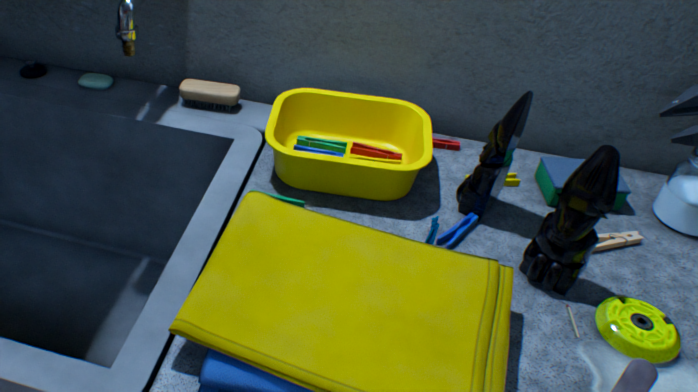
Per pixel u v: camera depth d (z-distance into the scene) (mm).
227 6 904
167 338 623
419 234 751
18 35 1050
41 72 1026
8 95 981
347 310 599
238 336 577
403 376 544
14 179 1092
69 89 997
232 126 925
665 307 671
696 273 712
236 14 907
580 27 779
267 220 689
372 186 777
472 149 894
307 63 922
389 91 910
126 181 1015
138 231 1076
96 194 1053
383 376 544
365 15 851
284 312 598
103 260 1098
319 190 802
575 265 662
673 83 787
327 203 792
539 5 777
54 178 1061
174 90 1003
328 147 871
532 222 773
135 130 946
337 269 638
